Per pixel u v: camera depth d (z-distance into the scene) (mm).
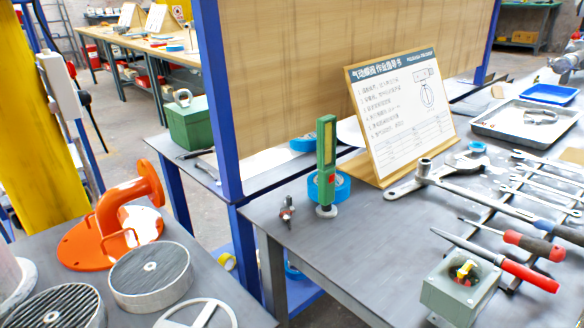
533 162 1032
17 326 735
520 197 877
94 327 752
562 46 6032
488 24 1595
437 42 1346
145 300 806
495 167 1014
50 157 1275
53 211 1334
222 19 732
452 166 985
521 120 1311
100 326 773
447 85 1762
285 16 835
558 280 639
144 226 1104
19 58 1135
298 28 873
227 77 770
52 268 969
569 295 609
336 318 1518
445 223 797
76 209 1404
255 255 1077
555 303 595
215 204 2326
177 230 1100
